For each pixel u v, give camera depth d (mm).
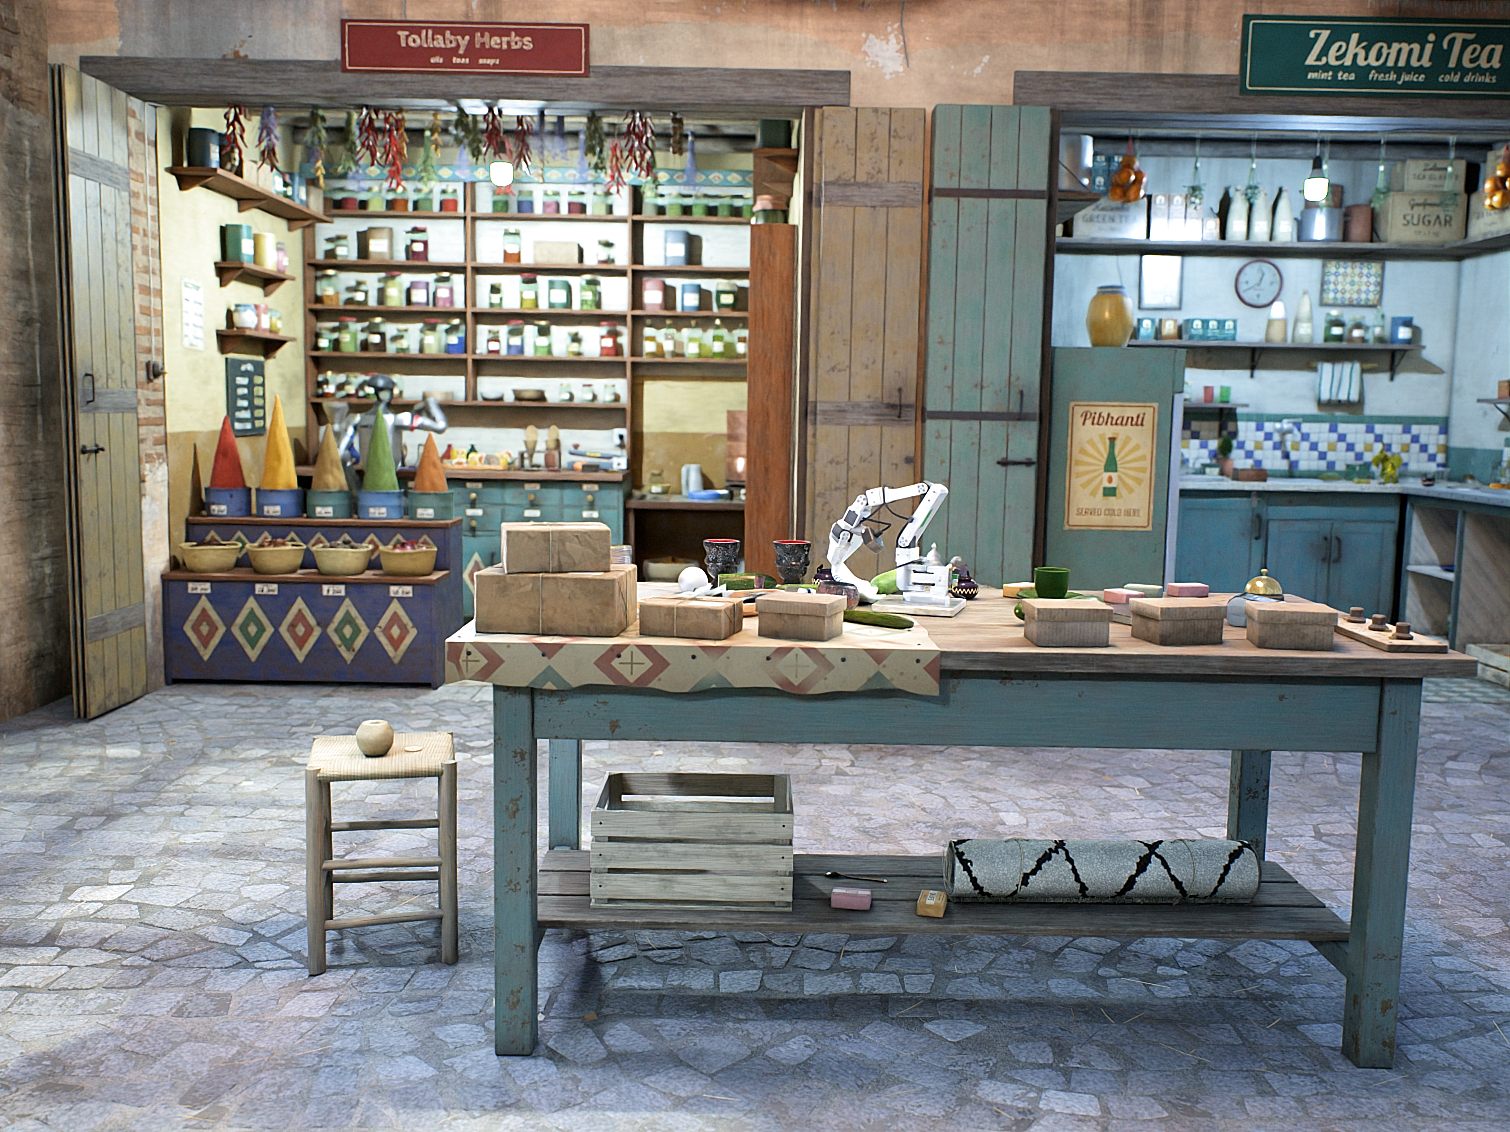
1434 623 6962
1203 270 7344
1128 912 2750
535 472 7081
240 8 5253
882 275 5300
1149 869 2754
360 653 5699
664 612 2459
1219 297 7361
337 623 5683
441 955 2990
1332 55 5268
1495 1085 2480
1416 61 5272
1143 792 4370
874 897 2810
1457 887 3536
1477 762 4819
